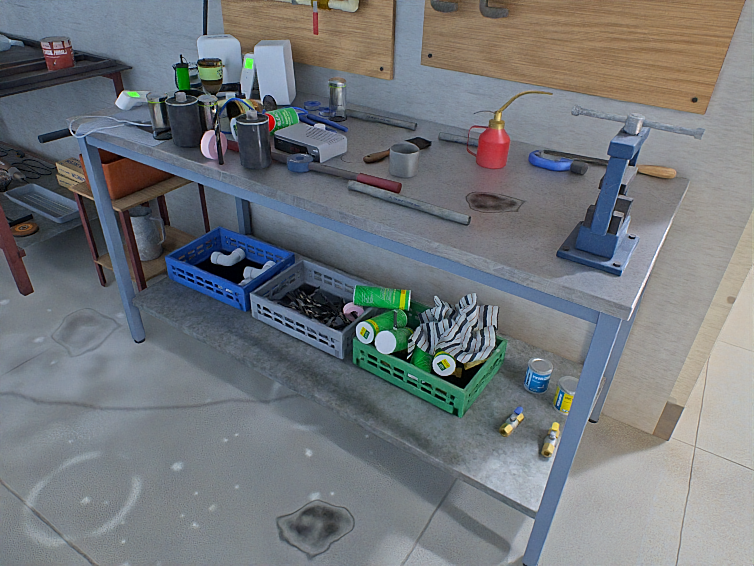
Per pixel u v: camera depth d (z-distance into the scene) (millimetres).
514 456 1469
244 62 1792
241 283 2000
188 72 1687
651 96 1345
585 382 1065
